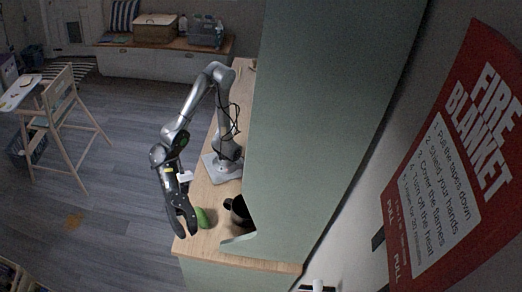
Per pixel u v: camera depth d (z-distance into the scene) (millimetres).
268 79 505
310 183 685
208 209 1116
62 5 2834
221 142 1104
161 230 1978
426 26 400
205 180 1205
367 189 609
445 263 233
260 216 807
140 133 2575
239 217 1032
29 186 2030
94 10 2918
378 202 538
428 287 260
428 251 270
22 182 2042
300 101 529
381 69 457
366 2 379
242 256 1002
